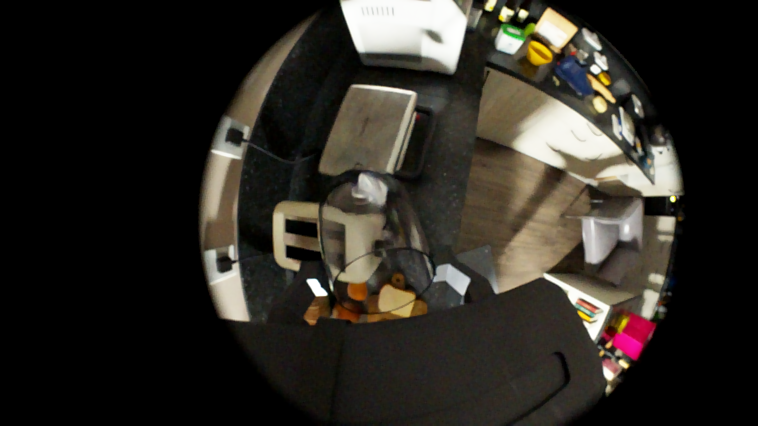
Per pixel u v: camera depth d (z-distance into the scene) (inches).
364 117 13.48
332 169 13.47
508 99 28.66
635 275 64.69
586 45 18.43
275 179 13.55
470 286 3.27
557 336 2.08
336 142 13.28
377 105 13.55
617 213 38.47
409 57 14.95
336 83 16.29
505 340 2.11
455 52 13.67
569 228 64.83
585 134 29.64
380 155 14.05
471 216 57.44
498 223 59.07
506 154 57.79
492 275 59.76
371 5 7.14
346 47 15.63
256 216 11.40
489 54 19.00
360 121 13.46
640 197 68.24
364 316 19.27
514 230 60.25
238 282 8.97
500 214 58.95
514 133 42.40
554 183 61.87
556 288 2.92
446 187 19.65
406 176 15.27
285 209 10.33
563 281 54.13
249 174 9.54
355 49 15.95
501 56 19.30
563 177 62.53
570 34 15.98
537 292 2.85
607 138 26.52
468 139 19.60
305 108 14.74
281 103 10.59
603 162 37.54
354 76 16.60
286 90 10.39
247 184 9.54
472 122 19.51
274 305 2.07
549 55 18.07
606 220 40.68
